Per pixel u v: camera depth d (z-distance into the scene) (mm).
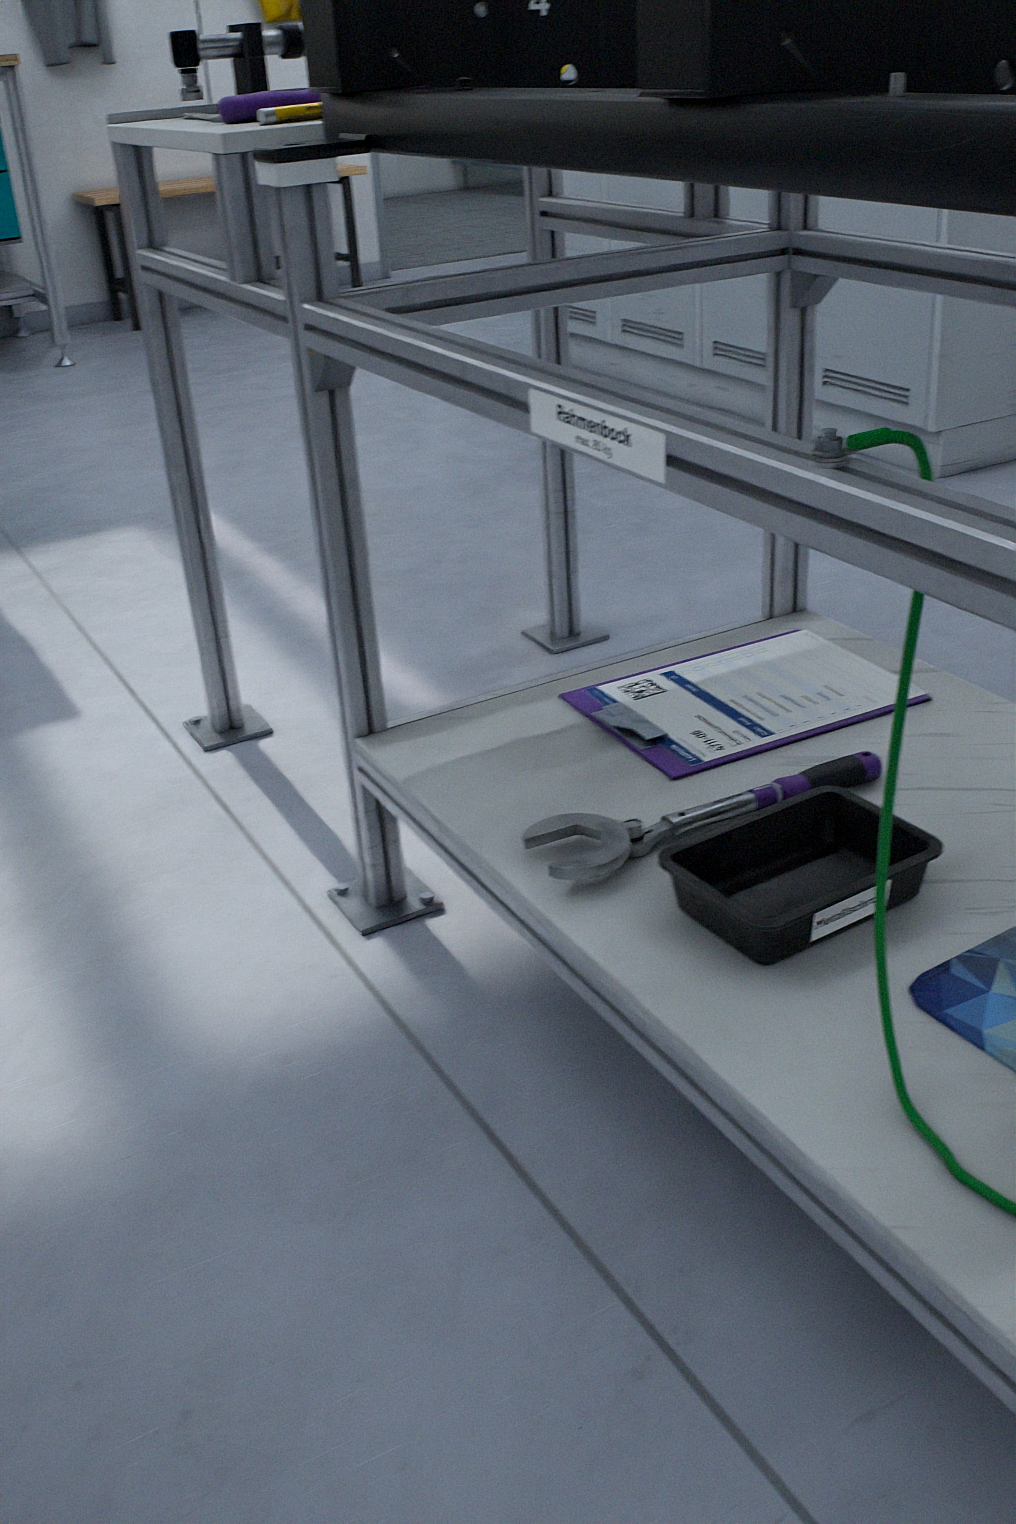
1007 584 643
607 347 3839
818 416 3164
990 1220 853
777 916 1065
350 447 1362
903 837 1169
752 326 3231
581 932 1150
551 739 1459
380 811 1554
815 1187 916
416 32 1250
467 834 1299
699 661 1598
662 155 889
